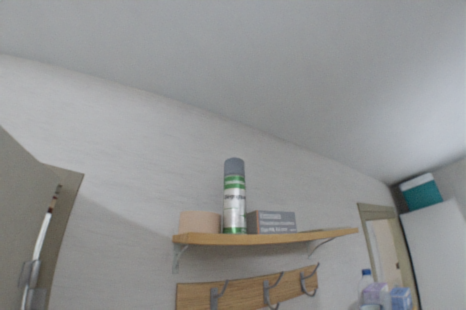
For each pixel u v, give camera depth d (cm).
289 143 79.8
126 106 45.9
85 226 27.3
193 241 21.3
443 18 22.5
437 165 112.3
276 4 30.5
